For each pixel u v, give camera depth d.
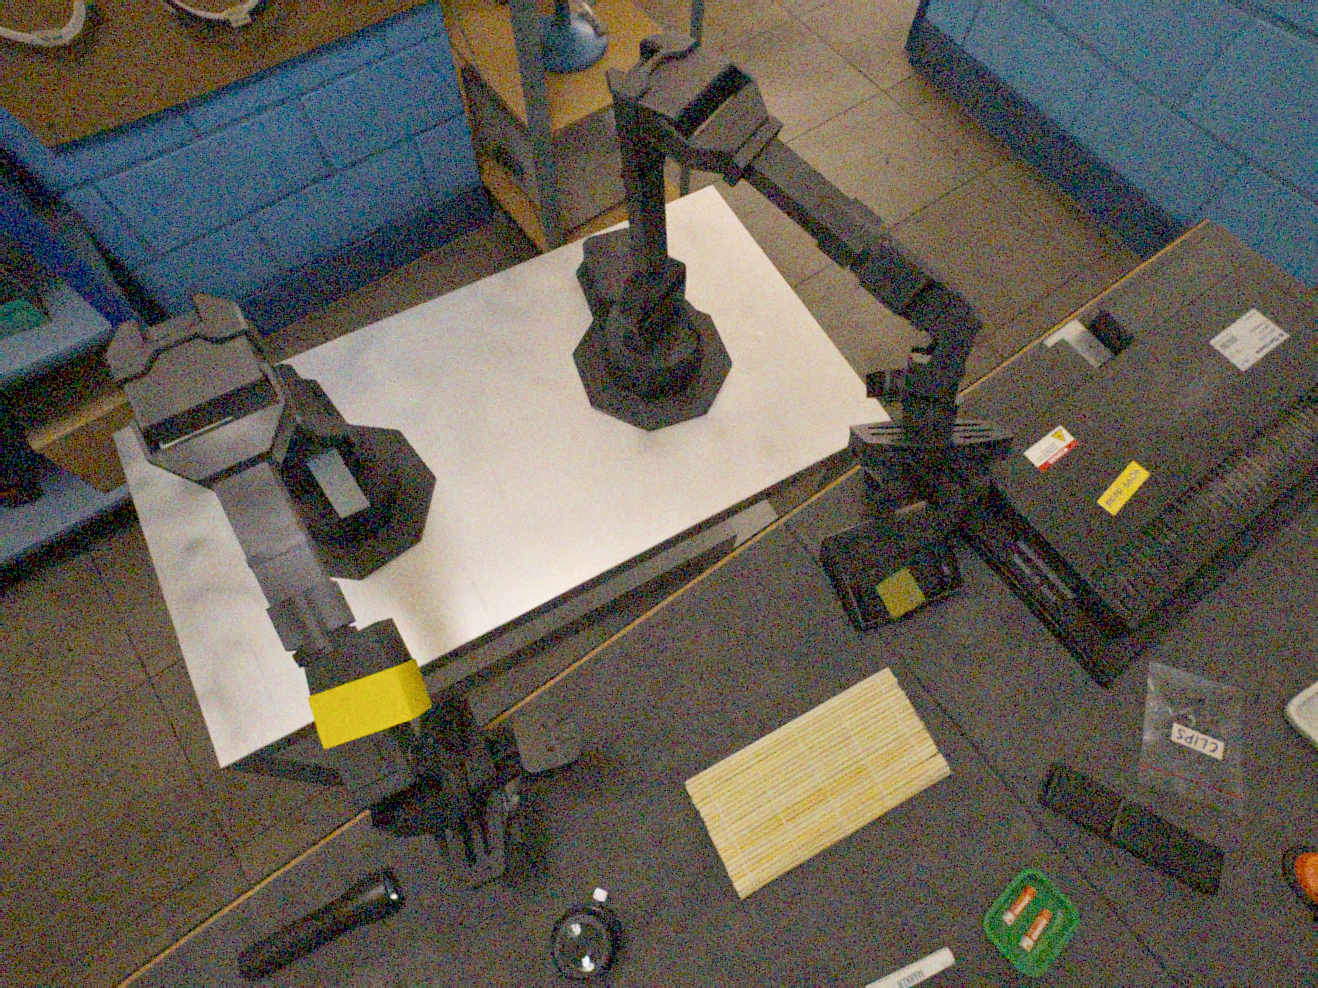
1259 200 1.782
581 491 0.986
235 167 1.520
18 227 1.076
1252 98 1.700
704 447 1.016
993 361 1.930
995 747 0.787
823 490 0.909
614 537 0.962
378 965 0.695
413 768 0.528
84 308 1.276
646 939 0.710
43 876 1.427
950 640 0.830
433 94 1.666
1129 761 0.784
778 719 0.792
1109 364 0.897
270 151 1.539
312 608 0.535
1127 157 1.964
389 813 0.563
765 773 0.762
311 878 0.722
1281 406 0.881
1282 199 1.749
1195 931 0.726
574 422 1.025
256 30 1.340
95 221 1.439
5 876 1.428
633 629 0.825
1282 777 0.783
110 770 1.495
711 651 0.818
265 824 1.466
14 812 1.467
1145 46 1.800
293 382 0.975
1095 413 0.870
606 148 1.748
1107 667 0.802
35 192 1.332
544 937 0.708
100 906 1.407
